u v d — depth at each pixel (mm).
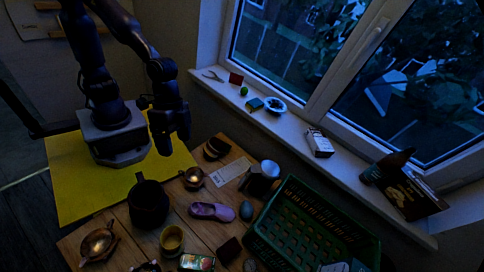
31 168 1383
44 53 906
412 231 637
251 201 827
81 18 445
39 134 603
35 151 1471
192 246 659
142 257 606
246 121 940
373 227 770
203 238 684
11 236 1111
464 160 604
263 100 954
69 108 1135
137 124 715
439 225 635
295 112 931
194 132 1331
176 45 995
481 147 567
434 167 684
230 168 917
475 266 592
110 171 745
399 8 533
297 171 886
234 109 953
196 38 879
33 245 1109
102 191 689
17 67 865
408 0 516
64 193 657
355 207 777
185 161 858
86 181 699
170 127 406
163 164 821
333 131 830
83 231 616
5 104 1683
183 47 967
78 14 439
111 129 664
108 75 571
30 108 1716
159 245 633
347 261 574
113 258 588
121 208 686
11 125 1567
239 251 643
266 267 670
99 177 720
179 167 830
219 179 862
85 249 563
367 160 819
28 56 871
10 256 1051
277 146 890
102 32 995
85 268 559
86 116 684
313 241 761
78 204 644
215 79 971
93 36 478
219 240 693
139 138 756
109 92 590
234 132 1044
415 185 624
